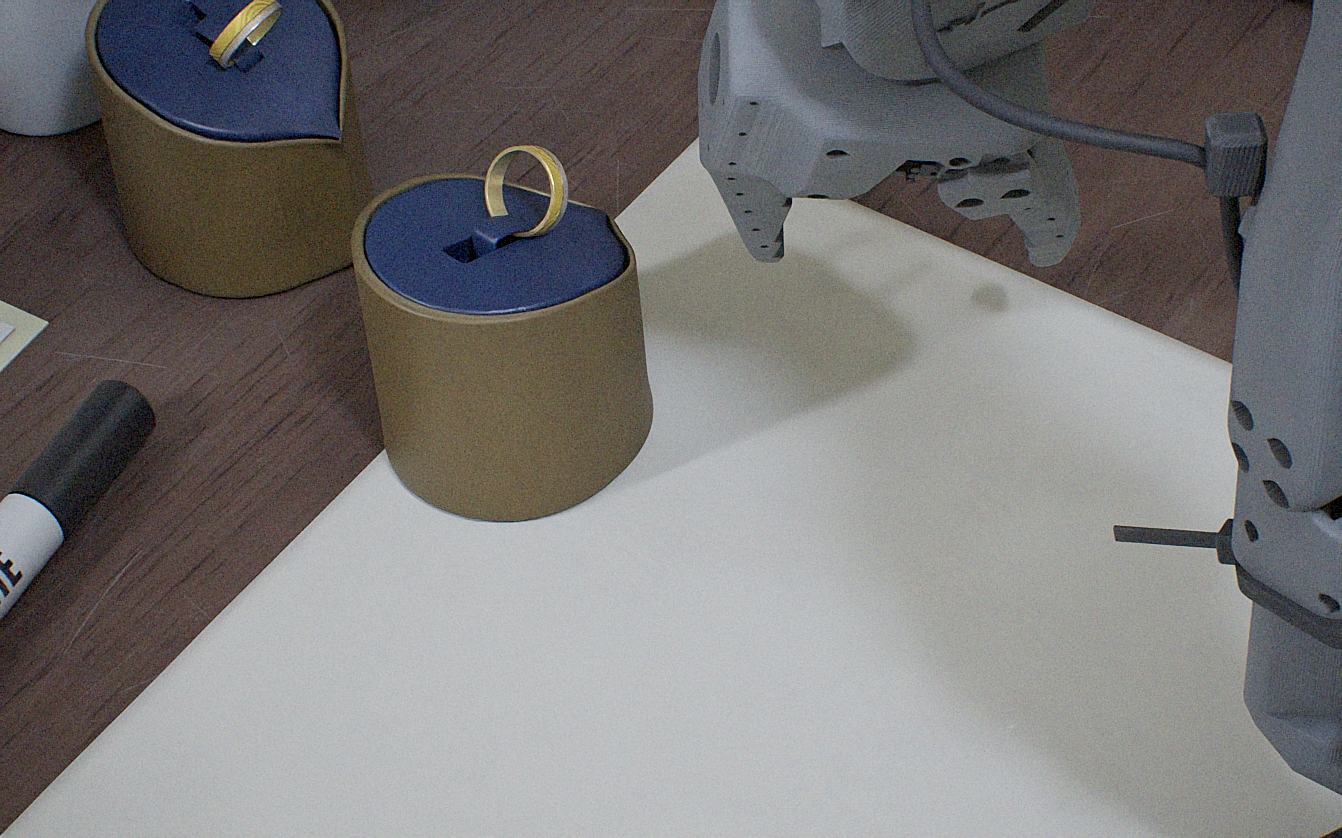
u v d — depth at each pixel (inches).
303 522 30.17
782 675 28.60
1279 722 23.99
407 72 34.47
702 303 31.82
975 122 26.16
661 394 31.01
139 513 30.37
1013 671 28.47
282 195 31.46
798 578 29.35
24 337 32.04
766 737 28.14
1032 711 28.16
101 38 31.24
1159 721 27.99
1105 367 30.92
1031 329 31.32
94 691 28.92
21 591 29.44
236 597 29.57
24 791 28.18
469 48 34.68
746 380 31.08
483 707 28.55
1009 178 26.63
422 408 29.20
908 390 30.86
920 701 28.31
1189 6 34.50
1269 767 27.57
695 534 29.78
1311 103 19.40
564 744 28.22
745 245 29.27
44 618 29.54
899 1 24.62
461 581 29.56
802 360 31.21
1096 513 29.67
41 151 33.98
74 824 27.88
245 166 31.06
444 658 28.95
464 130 33.78
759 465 30.32
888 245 32.22
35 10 32.79
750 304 31.77
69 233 33.08
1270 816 27.22
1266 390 20.74
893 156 26.25
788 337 31.43
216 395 31.36
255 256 31.85
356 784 28.03
